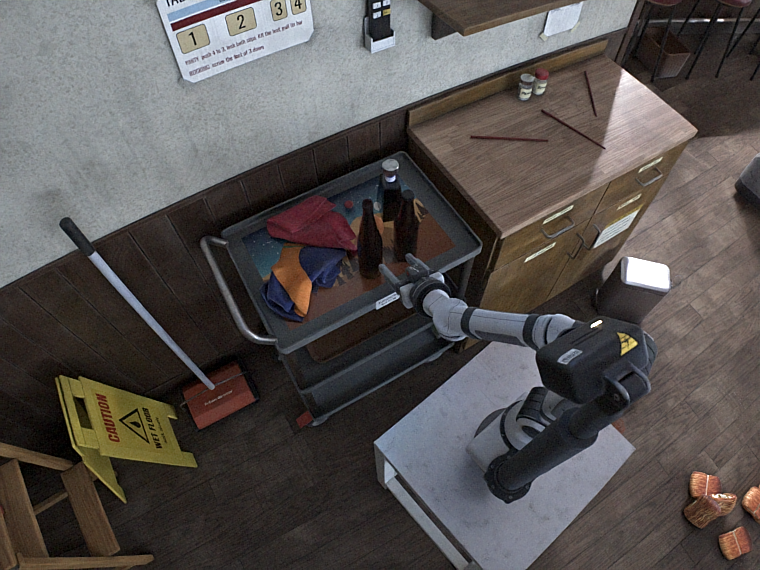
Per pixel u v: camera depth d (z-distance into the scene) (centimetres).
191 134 108.5
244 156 122.0
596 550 158.0
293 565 158.6
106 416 142.5
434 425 115.0
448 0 103.6
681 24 309.9
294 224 129.0
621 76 156.3
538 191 130.0
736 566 150.7
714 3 297.1
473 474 109.0
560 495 105.8
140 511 167.2
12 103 80.3
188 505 168.7
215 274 115.7
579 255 175.8
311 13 99.9
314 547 161.7
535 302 192.4
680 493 166.1
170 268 138.4
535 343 66.1
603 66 159.0
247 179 128.4
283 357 146.1
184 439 181.2
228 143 116.2
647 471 171.1
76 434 124.5
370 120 134.7
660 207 234.6
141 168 108.0
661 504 164.6
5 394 138.5
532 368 121.6
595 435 57.0
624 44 167.0
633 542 158.5
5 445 122.6
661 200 236.9
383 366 176.8
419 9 113.7
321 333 116.0
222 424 184.2
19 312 118.5
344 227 131.4
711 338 197.7
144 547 160.8
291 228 127.6
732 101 279.5
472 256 127.5
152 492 170.9
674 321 202.5
